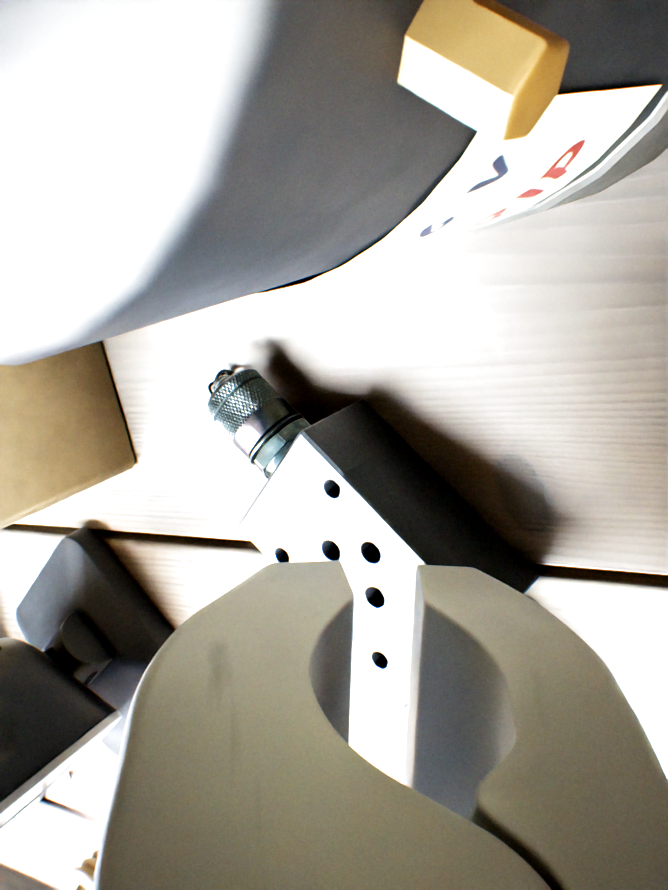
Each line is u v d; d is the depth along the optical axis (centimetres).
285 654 12.8
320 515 23.6
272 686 11.9
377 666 24.3
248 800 9.9
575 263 20.3
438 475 24.5
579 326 20.8
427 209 10.1
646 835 9.6
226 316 27.2
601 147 13.4
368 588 23.7
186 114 5.9
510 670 12.5
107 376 31.2
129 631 34.0
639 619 22.6
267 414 24.9
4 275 7.4
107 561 34.7
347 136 7.2
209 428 29.5
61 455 29.6
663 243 19.1
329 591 15.5
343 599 15.1
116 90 6.0
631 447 21.1
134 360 30.5
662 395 20.2
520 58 6.5
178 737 10.8
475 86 6.7
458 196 10.4
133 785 10.1
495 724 12.8
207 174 6.2
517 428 22.7
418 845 9.4
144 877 8.9
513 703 11.7
